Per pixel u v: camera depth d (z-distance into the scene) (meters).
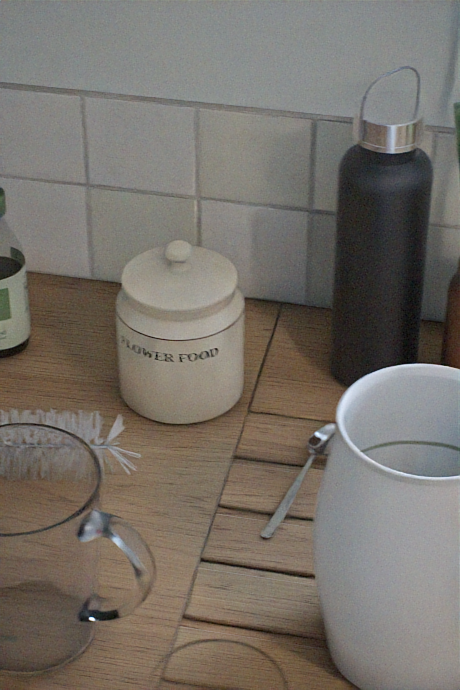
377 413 1.069
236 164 1.382
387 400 1.064
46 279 1.489
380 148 1.224
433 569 0.990
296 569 1.183
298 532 1.215
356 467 0.986
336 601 1.042
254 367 1.381
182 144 1.382
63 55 1.368
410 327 1.321
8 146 1.420
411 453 1.107
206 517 1.228
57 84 1.386
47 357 1.392
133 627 1.136
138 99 1.369
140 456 1.286
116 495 1.248
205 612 1.148
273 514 1.236
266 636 1.135
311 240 1.414
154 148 1.390
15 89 1.387
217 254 1.315
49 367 1.380
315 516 1.051
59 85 1.386
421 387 1.060
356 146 1.264
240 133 1.364
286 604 1.154
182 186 1.407
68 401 1.343
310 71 1.329
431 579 0.994
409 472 1.118
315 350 1.401
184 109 1.362
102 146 1.400
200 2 1.314
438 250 1.391
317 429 1.314
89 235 1.459
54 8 1.344
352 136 1.343
